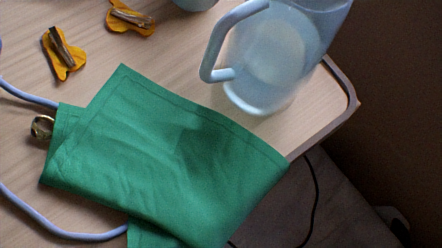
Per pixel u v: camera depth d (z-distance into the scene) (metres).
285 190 1.033
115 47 0.648
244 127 0.642
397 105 1.012
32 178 0.569
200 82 0.653
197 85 0.650
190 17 0.685
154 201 0.567
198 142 0.611
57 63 0.620
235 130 0.613
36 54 0.624
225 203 0.594
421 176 1.053
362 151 1.148
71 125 0.591
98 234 0.555
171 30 0.672
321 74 0.692
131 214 0.562
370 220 1.045
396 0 0.903
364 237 1.027
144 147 0.595
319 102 0.676
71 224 0.559
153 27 0.661
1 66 0.609
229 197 0.597
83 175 0.568
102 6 0.665
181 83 0.647
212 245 0.581
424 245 1.142
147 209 0.562
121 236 0.565
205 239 0.574
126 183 0.572
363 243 1.024
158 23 0.672
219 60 0.670
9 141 0.579
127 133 0.600
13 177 0.566
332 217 1.029
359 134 1.130
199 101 0.643
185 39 0.671
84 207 0.569
